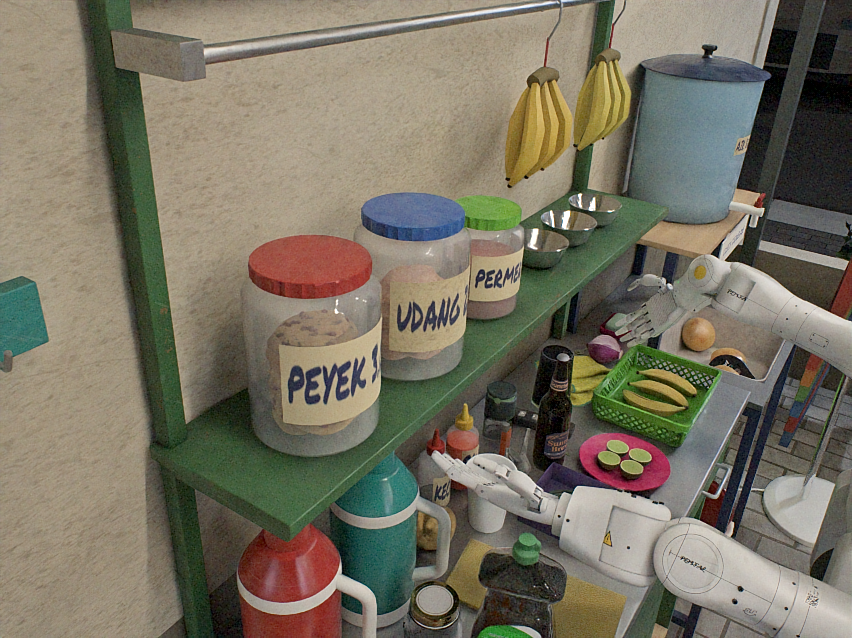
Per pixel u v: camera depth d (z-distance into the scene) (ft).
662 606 6.661
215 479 2.597
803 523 8.256
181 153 2.506
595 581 3.890
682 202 5.899
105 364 2.500
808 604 2.699
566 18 4.655
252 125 2.734
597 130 4.454
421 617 3.299
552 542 4.120
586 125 4.611
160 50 1.972
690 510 4.446
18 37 1.959
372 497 3.252
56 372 2.352
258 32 2.629
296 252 2.628
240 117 2.675
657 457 4.755
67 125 2.142
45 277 2.225
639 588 3.862
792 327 4.523
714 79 5.403
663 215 5.223
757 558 2.799
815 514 8.363
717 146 5.671
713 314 7.061
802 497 8.557
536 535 4.161
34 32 1.989
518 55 4.275
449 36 3.633
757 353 6.925
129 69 2.069
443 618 3.291
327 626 3.002
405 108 3.503
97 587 2.767
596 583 3.879
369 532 3.280
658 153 5.845
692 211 5.923
